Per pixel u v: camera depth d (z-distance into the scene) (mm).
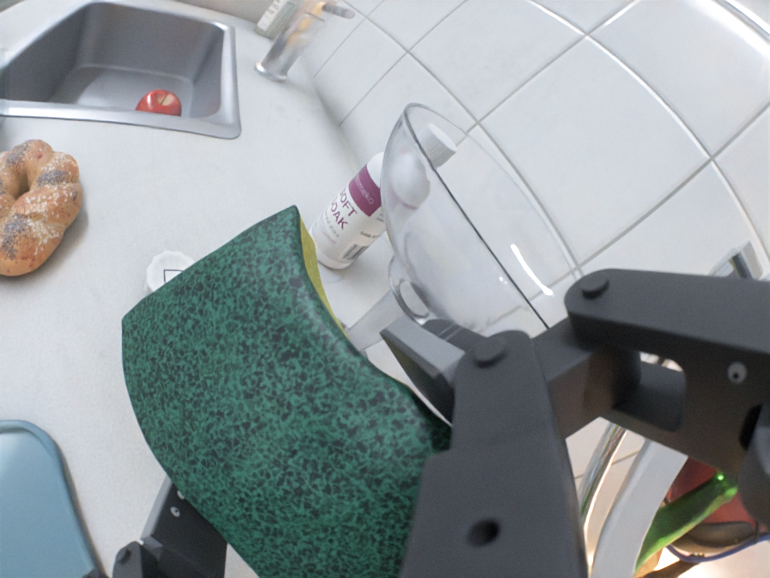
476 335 64
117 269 135
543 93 215
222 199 215
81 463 75
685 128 132
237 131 260
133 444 101
